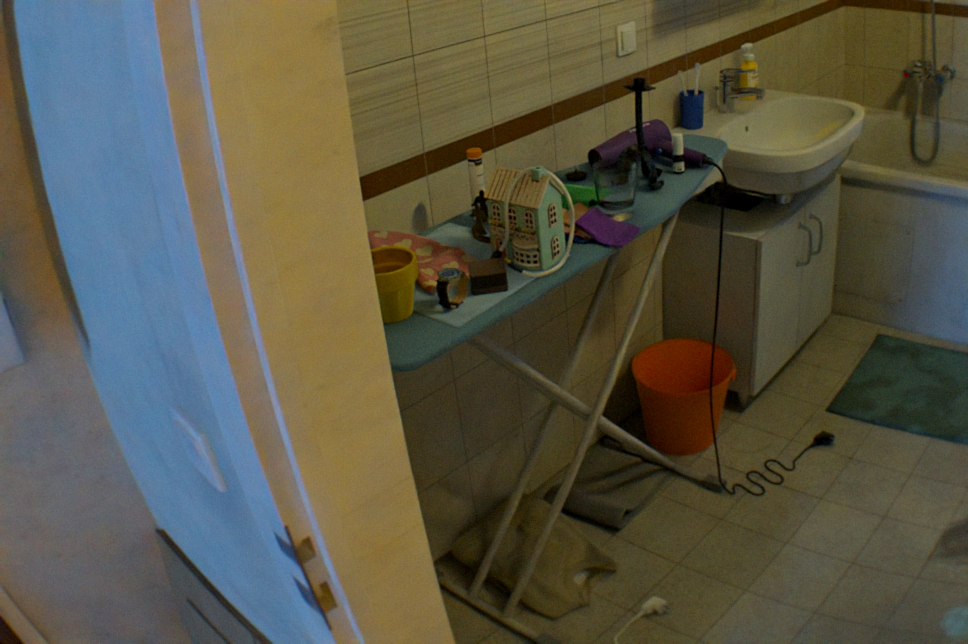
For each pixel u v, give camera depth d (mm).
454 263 1447
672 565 1779
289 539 619
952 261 2487
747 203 2812
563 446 2192
